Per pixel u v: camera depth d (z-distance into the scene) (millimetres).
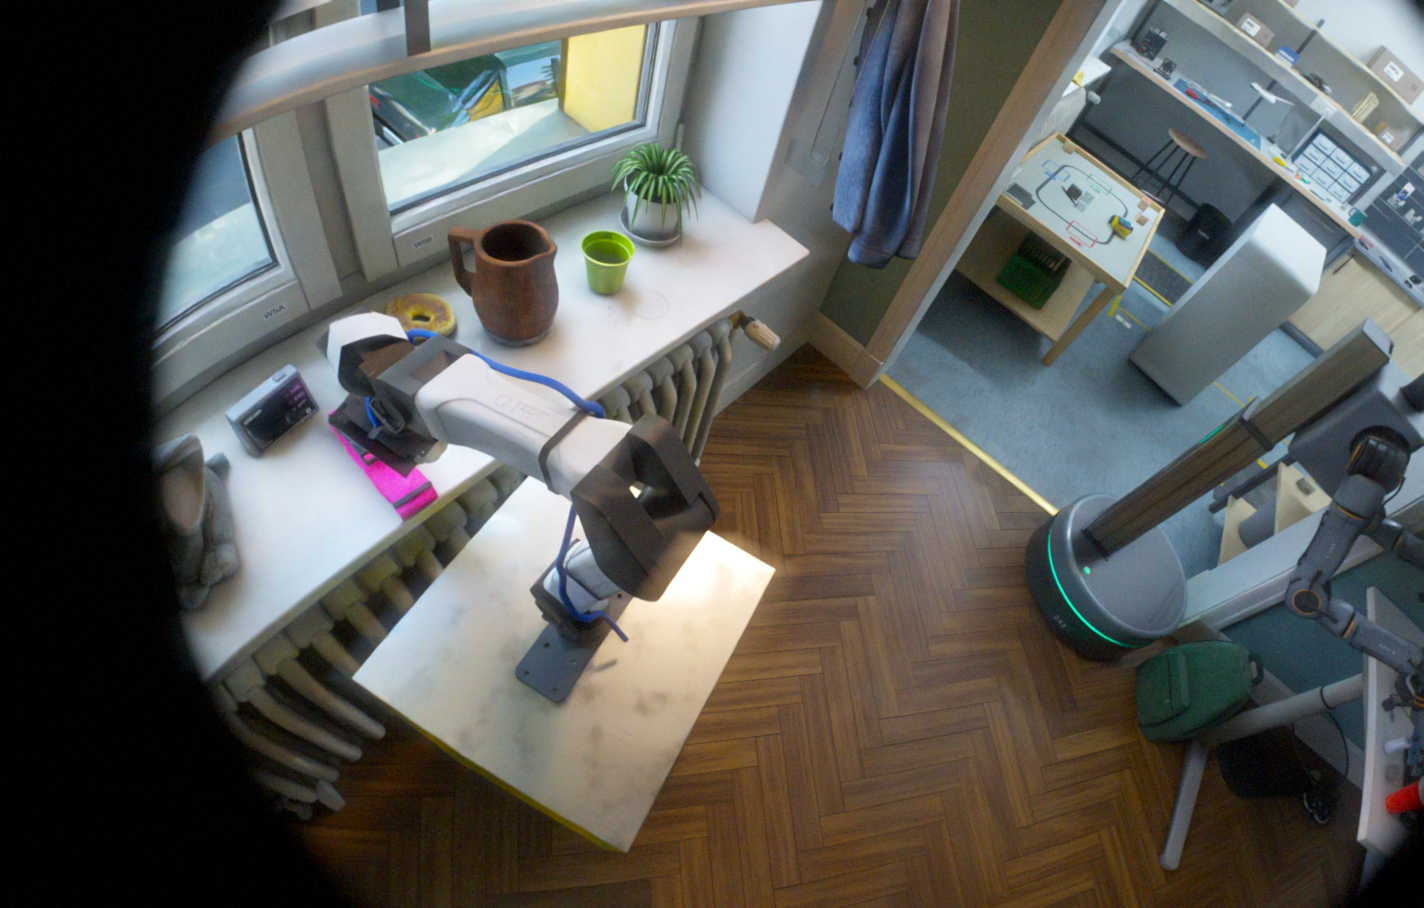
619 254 1090
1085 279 3243
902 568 1950
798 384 2249
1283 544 1904
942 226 1806
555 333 999
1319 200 3496
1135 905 1554
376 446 613
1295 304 2510
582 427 457
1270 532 2322
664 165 1137
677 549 476
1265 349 3961
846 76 1256
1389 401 1179
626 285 1117
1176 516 2592
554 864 1192
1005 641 1928
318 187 721
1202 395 3269
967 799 1593
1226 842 1761
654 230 1172
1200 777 1821
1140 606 1871
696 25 1099
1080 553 1910
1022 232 3292
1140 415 2931
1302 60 3605
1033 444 2523
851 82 1293
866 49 1092
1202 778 1875
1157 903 1576
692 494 489
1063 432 2639
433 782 1193
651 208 1118
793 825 1414
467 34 492
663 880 1250
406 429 539
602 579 560
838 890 1358
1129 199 3152
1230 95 3971
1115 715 1907
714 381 1435
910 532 2042
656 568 456
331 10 566
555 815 1148
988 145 1603
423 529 879
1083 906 1512
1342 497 1186
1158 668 1900
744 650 1624
